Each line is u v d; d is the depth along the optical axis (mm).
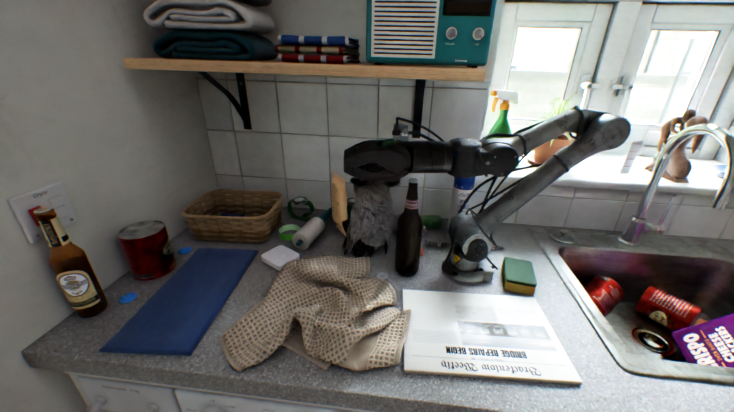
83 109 623
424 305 660
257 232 849
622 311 908
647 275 903
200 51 688
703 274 884
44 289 576
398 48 670
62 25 576
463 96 877
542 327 614
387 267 788
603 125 618
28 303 553
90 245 655
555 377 518
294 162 1015
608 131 619
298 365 534
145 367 525
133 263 699
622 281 918
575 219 991
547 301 692
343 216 883
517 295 707
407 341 575
